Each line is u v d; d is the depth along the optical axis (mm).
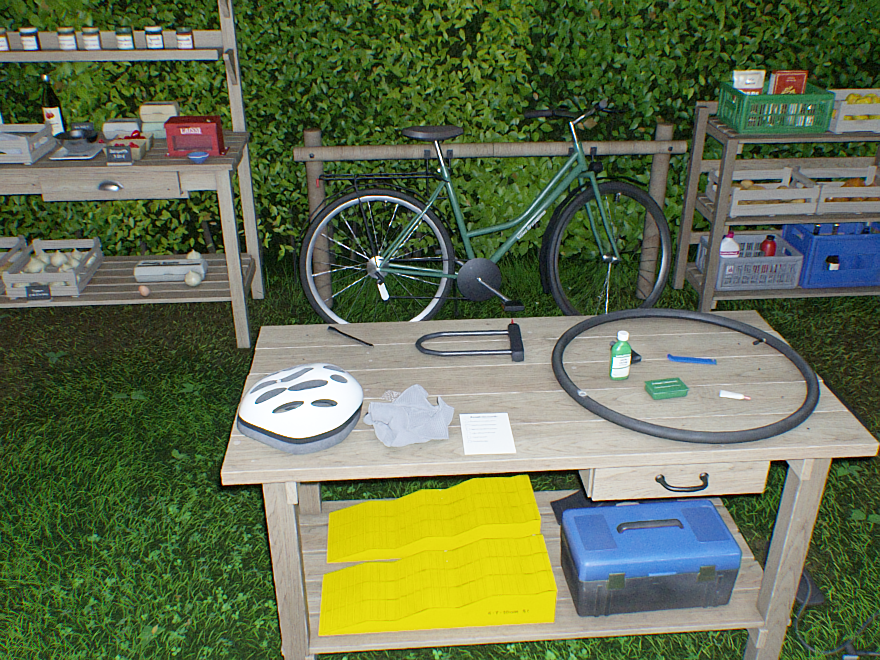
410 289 4262
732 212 3744
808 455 1728
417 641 1967
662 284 3901
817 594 2372
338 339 2136
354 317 3942
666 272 3899
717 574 2007
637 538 2021
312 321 3933
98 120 4001
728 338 2142
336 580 2121
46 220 4362
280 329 2185
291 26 3965
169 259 3881
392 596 2044
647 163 4390
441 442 1730
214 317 3963
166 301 3601
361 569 2125
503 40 3953
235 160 3384
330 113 4153
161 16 3874
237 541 2586
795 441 1735
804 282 3941
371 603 2018
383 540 2221
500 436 1747
